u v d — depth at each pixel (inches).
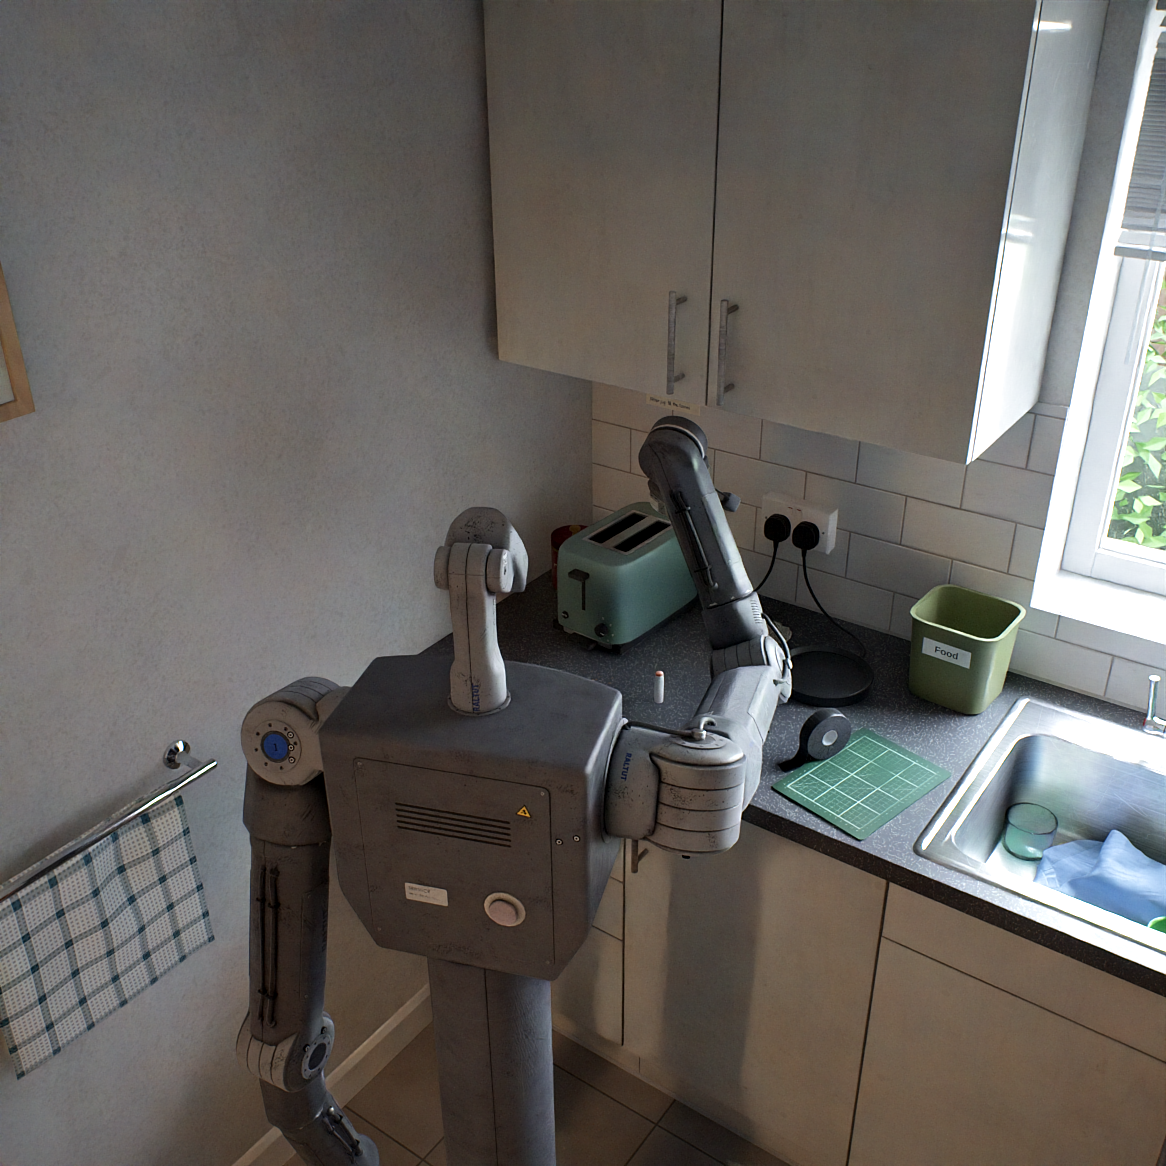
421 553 88.09
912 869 69.66
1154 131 70.41
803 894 77.55
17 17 54.46
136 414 65.19
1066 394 78.12
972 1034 73.88
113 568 66.66
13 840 66.16
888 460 87.02
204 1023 82.76
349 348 76.69
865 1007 78.28
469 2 77.04
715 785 51.04
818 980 79.83
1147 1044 66.75
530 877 51.70
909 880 69.98
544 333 84.40
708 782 50.95
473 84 79.34
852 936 76.49
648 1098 98.51
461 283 83.67
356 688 53.82
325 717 55.14
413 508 85.99
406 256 78.60
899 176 65.72
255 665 77.51
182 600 71.22
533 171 79.58
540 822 50.11
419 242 79.23
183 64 61.82
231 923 82.25
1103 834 80.85
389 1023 100.94
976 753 79.24
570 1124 96.47
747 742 55.94
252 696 78.04
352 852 53.92
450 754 49.79
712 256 74.48
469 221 82.62
